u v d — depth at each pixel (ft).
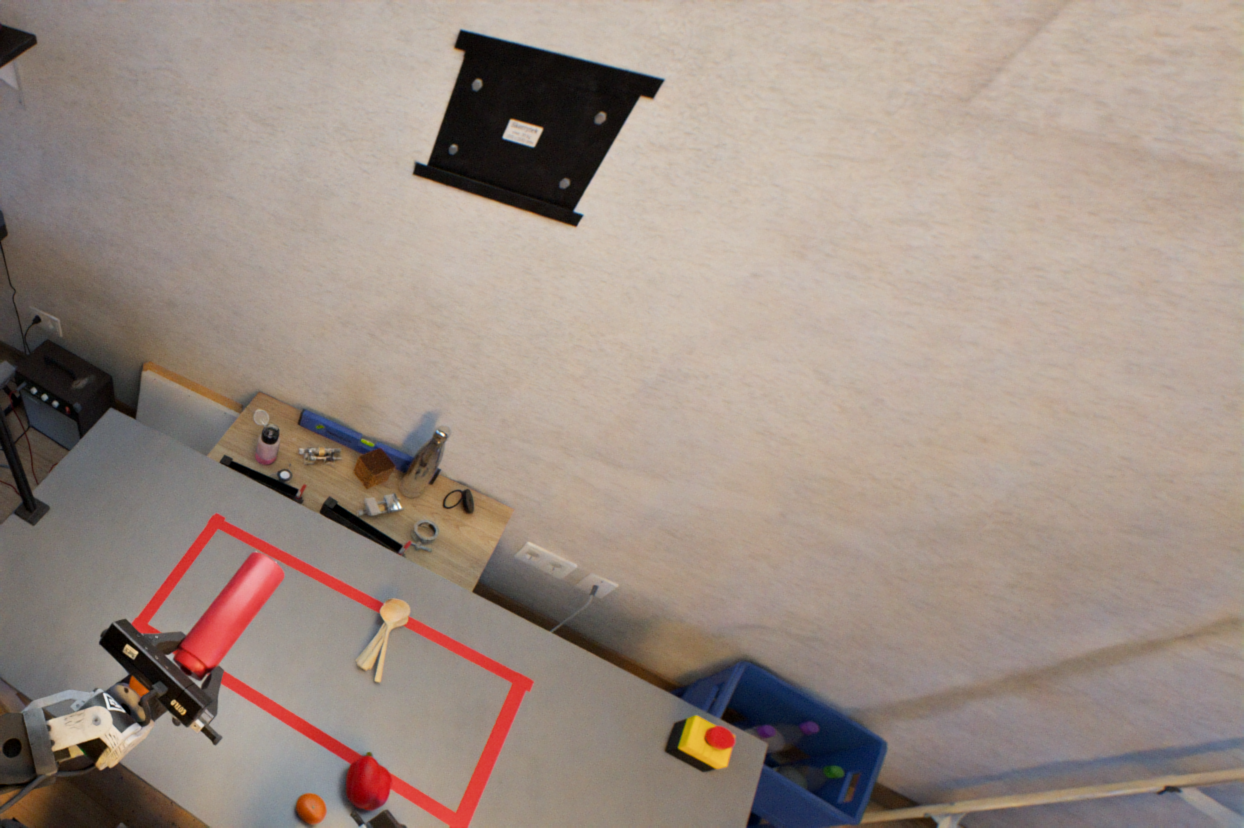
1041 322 3.033
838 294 3.380
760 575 4.883
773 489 4.339
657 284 3.821
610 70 3.202
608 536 5.426
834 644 4.965
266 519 4.517
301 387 6.185
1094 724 4.294
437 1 3.417
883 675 4.924
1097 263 2.802
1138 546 3.455
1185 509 3.237
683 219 3.517
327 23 3.783
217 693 2.238
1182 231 2.613
